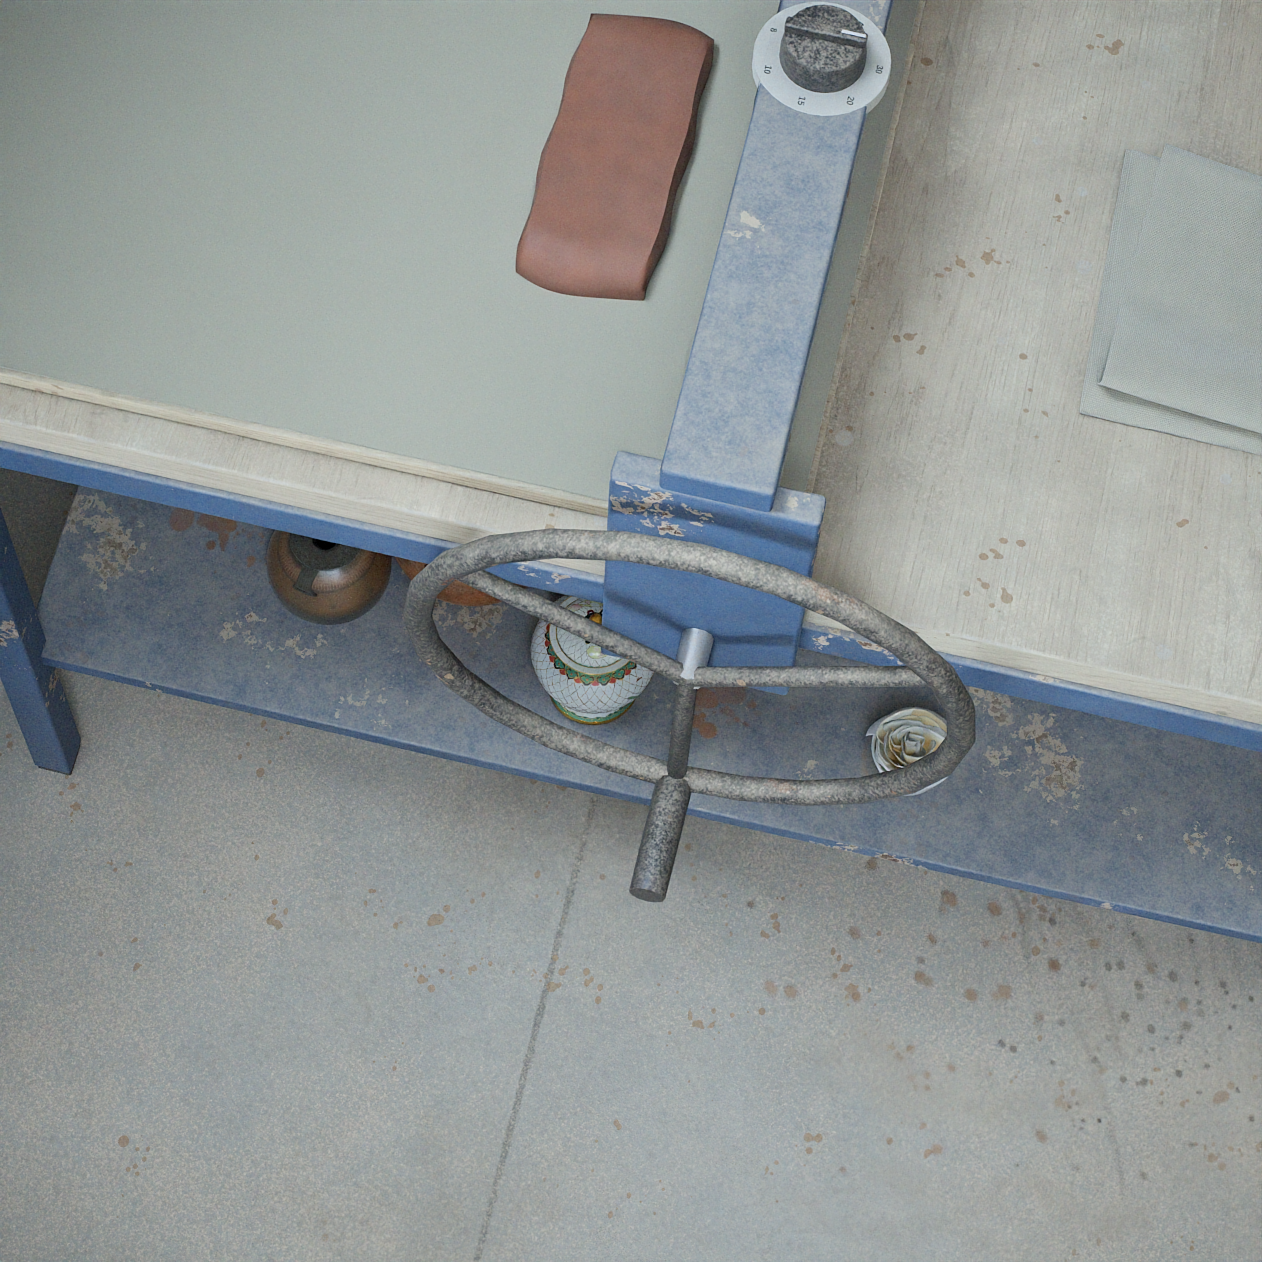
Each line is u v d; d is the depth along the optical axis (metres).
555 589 2.446
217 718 3.217
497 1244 3.008
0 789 3.177
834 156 2.271
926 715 2.870
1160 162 2.529
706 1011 3.109
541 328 2.433
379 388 2.408
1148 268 2.490
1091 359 2.462
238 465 2.402
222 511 2.458
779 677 2.337
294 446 2.404
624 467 2.198
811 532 2.196
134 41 2.530
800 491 2.196
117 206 2.466
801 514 2.188
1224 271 2.495
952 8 2.594
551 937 3.135
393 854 3.164
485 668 2.958
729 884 3.163
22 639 2.866
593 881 3.160
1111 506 2.413
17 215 2.461
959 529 2.401
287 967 3.113
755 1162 3.049
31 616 2.879
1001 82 2.566
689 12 2.557
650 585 2.338
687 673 2.374
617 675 2.847
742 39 2.548
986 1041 3.106
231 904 3.137
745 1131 3.061
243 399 2.401
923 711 2.865
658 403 2.410
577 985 3.116
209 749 3.203
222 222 2.463
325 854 3.162
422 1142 3.046
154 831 3.165
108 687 3.226
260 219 2.465
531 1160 3.043
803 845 3.183
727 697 2.954
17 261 2.444
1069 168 2.535
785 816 2.908
